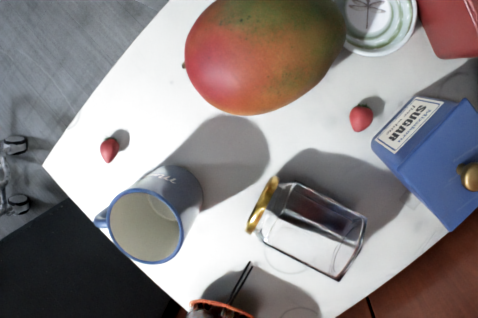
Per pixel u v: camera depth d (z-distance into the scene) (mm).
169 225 363
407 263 358
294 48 233
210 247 384
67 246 817
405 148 244
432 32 275
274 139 343
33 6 1162
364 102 321
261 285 389
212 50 238
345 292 377
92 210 395
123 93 352
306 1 233
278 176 352
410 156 228
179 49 333
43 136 1298
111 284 846
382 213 347
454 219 233
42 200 1380
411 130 256
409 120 274
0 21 1196
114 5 1124
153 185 287
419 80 308
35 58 1216
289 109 333
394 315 344
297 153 343
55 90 1238
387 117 322
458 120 215
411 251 353
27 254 694
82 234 893
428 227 344
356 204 348
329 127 332
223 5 239
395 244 354
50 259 742
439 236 344
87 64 1194
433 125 229
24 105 1276
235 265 386
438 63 300
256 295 393
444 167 225
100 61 1184
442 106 237
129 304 843
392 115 320
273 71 237
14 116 1297
